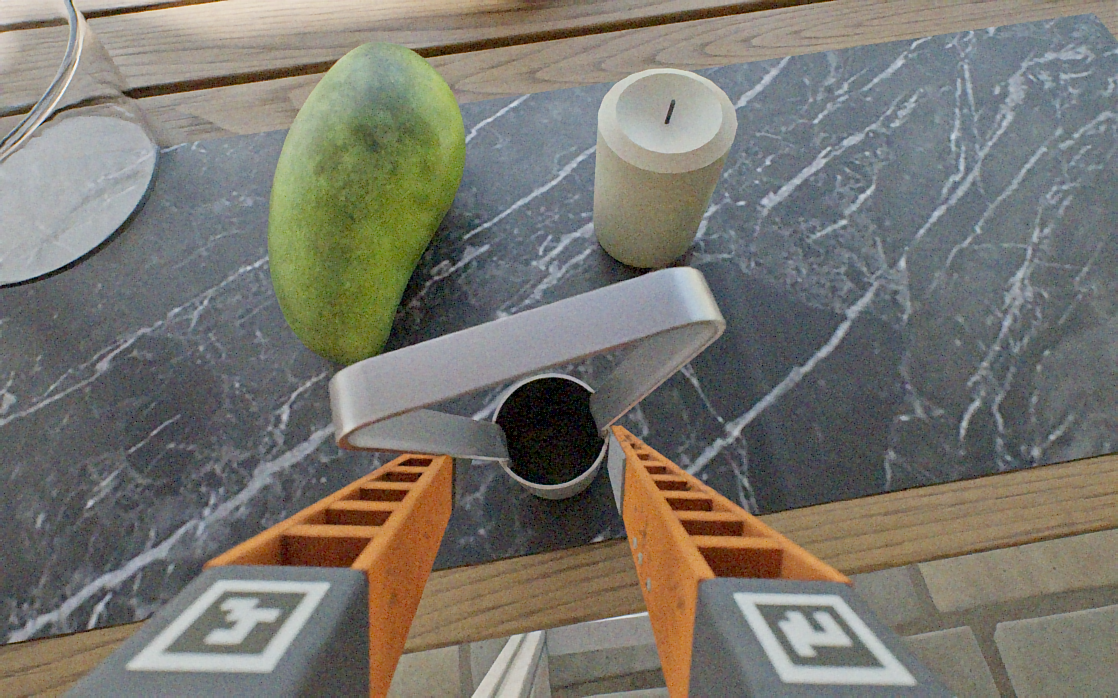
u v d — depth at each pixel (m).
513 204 0.247
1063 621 0.789
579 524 0.190
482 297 0.228
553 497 0.183
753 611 0.063
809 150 0.254
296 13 0.306
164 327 0.227
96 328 0.228
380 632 0.075
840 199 0.242
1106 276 0.222
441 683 0.783
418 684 0.784
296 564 0.080
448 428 0.129
